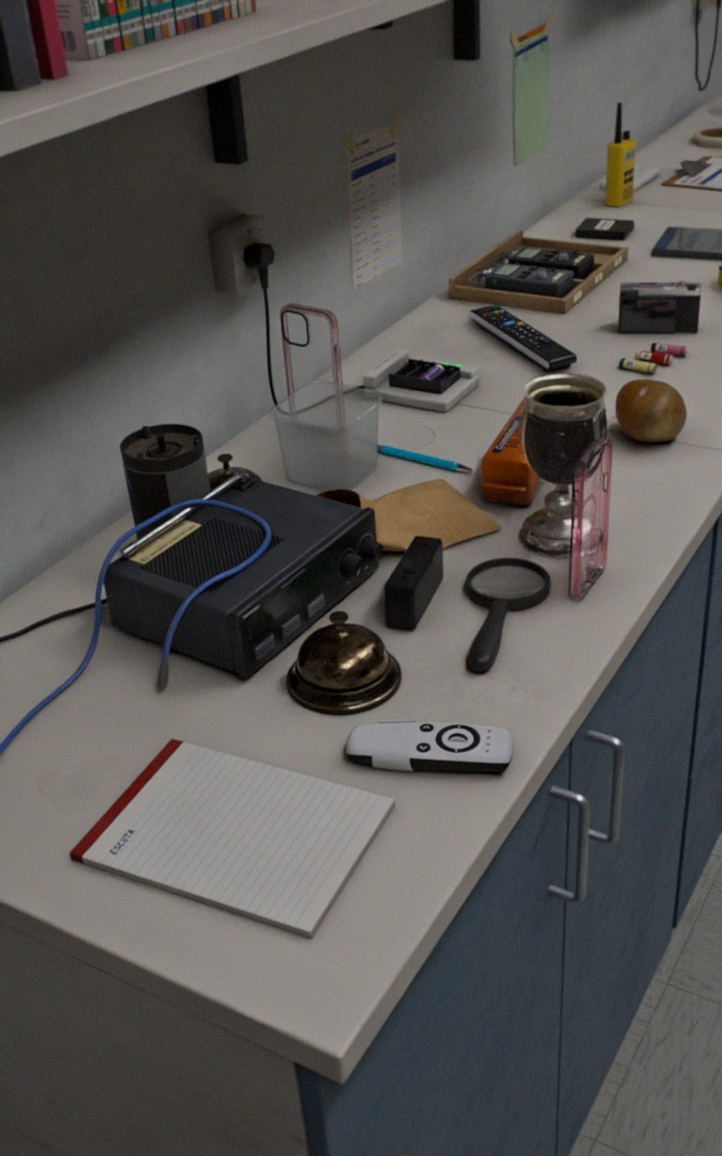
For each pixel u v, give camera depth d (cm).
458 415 160.6
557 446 123.1
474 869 94.6
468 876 93.8
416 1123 103.4
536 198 230.9
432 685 112.7
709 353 172.0
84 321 134.2
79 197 129.4
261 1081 87.2
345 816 97.9
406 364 168.8
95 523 143.3
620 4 244.9
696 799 179.5
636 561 128.0
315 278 171.9
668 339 177.2
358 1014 82.9
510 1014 120.5
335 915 90.3
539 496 141.0
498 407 161.8
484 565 127.2
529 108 219.2
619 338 178.8
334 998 84.1
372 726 105.3
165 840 97.0
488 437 154.6
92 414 138.7
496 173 213.8
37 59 94.0
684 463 145.3
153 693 114.5
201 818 98.8
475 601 123.1
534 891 118.0
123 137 133.0
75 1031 98.9
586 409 121.6
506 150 215.2
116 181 133.6
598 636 117.3
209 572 117.2
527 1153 139.4
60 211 127.5
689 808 176.4
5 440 128.1
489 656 113.2
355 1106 90.5
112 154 132.1
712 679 169.6
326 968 86.3
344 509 125.9
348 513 125.1
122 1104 101.3
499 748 101.7
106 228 133.9
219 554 119.9
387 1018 92.0
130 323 140.7
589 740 122.7
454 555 131.5
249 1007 84.0
